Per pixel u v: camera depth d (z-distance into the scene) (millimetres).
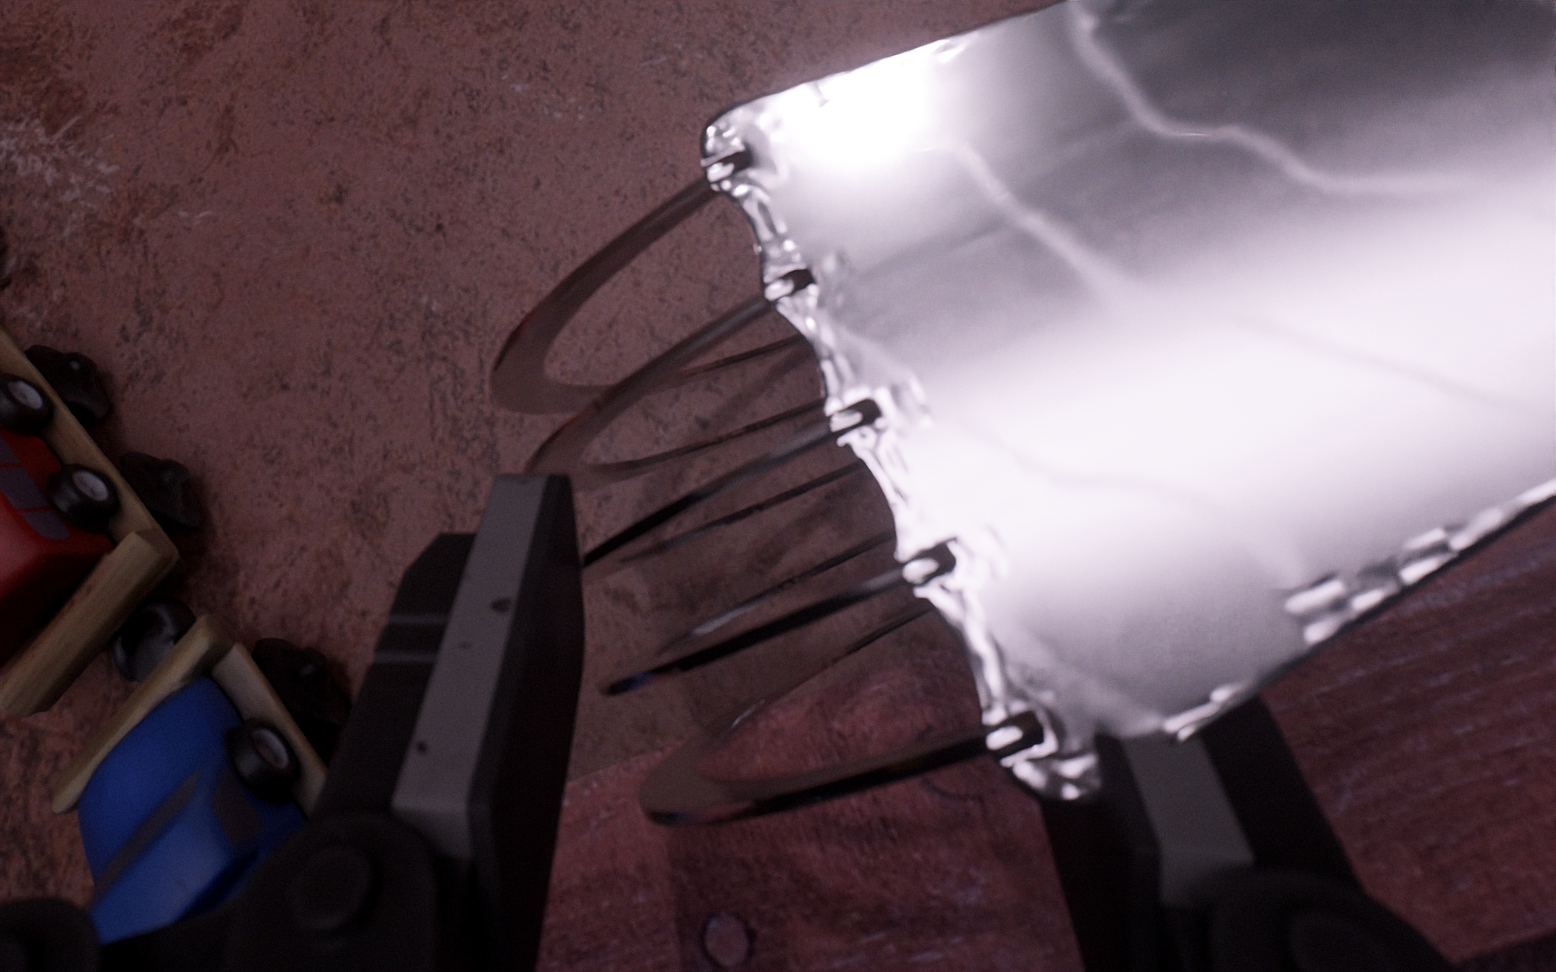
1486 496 81
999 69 98
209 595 225
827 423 93
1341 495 83
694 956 190
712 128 103
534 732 95
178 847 165
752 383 215
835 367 94
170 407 240
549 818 99
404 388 230
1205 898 75
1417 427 84
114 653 207
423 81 252
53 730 224
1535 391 83
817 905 188
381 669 97
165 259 252
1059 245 93
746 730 198
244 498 230
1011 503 88
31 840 218
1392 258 87
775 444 211
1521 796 174
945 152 97
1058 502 87
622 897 195
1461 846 174
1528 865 172
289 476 230
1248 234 90
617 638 207
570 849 198
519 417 223
